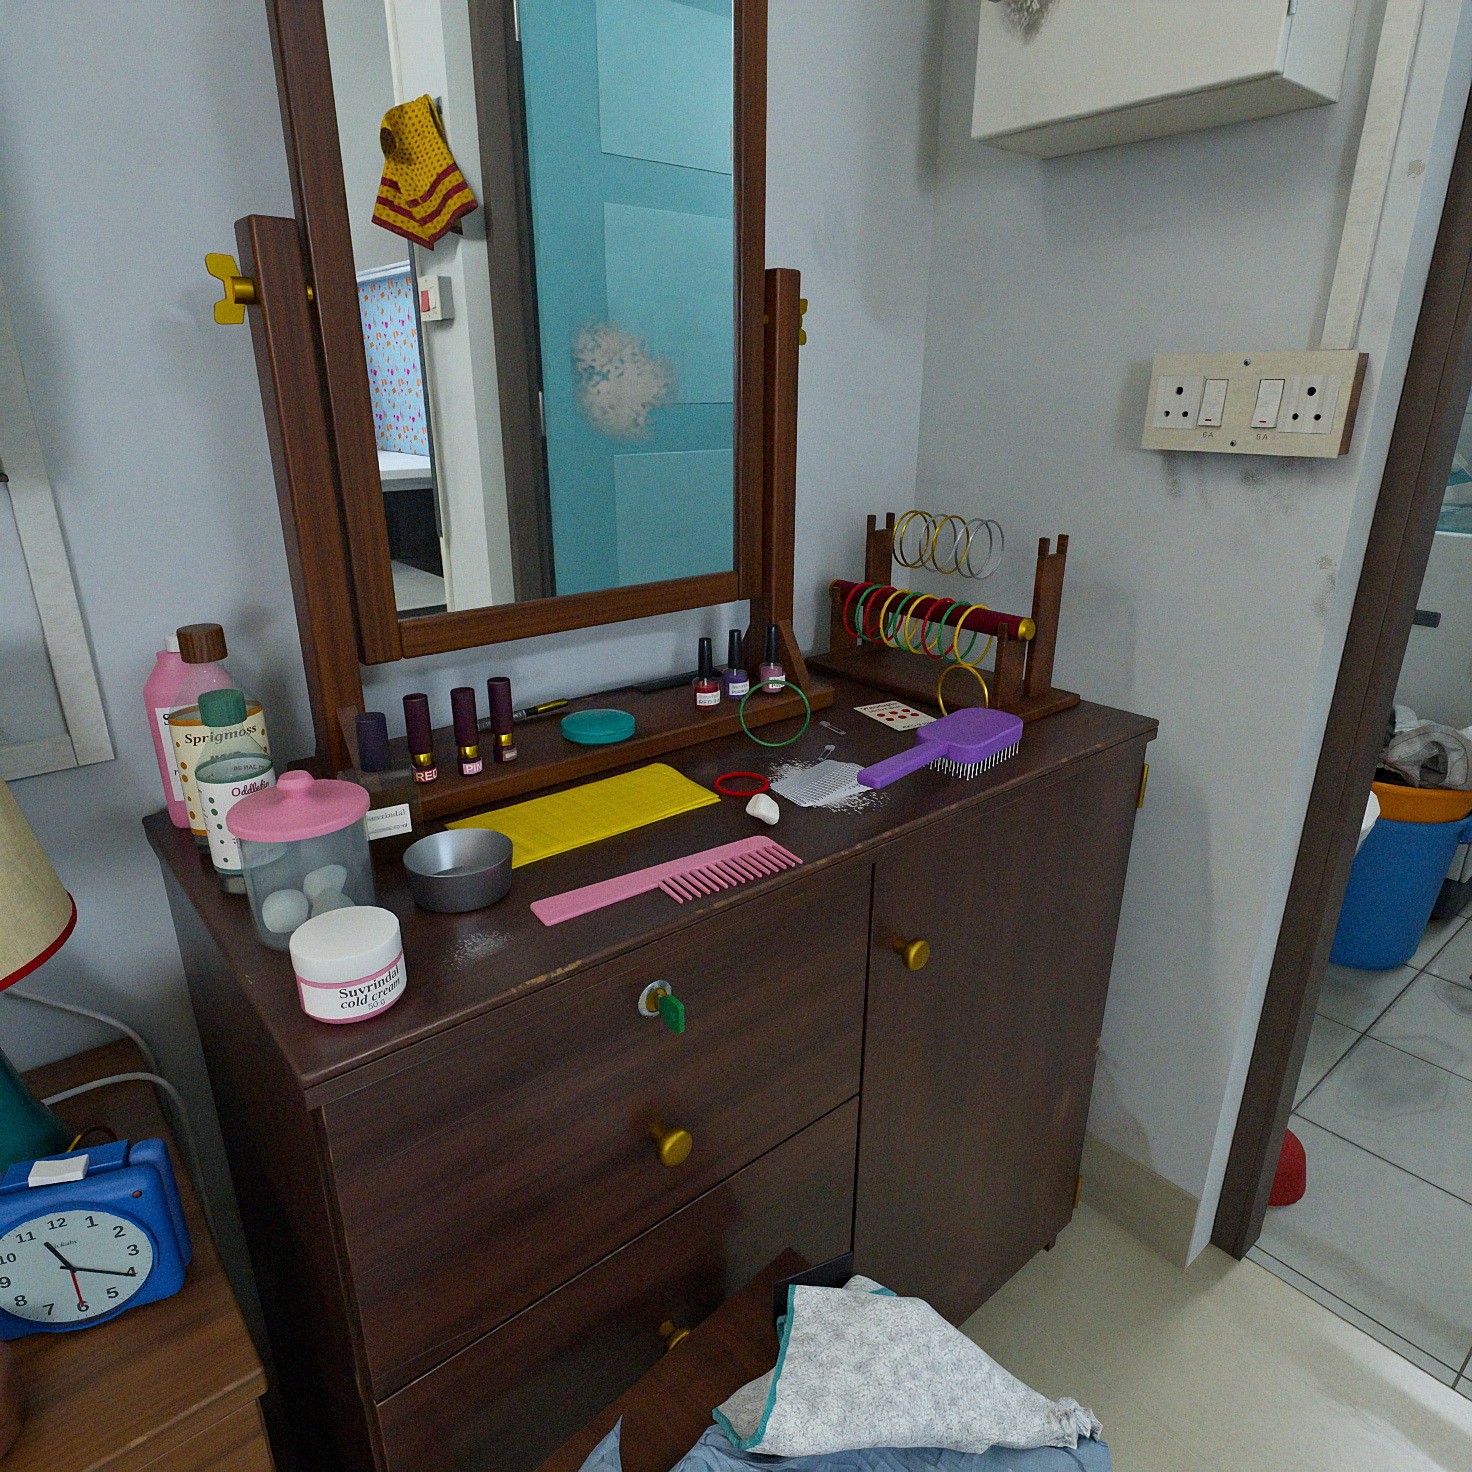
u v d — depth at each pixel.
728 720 0.941
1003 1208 1.086
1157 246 0.989
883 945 0.791
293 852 0.712
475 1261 0.595
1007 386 1.156
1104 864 1.018
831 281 1.108
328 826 0.562
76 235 0.667
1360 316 0.869
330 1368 0.670
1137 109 0.869
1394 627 0.956
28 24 0.623
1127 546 1.085
